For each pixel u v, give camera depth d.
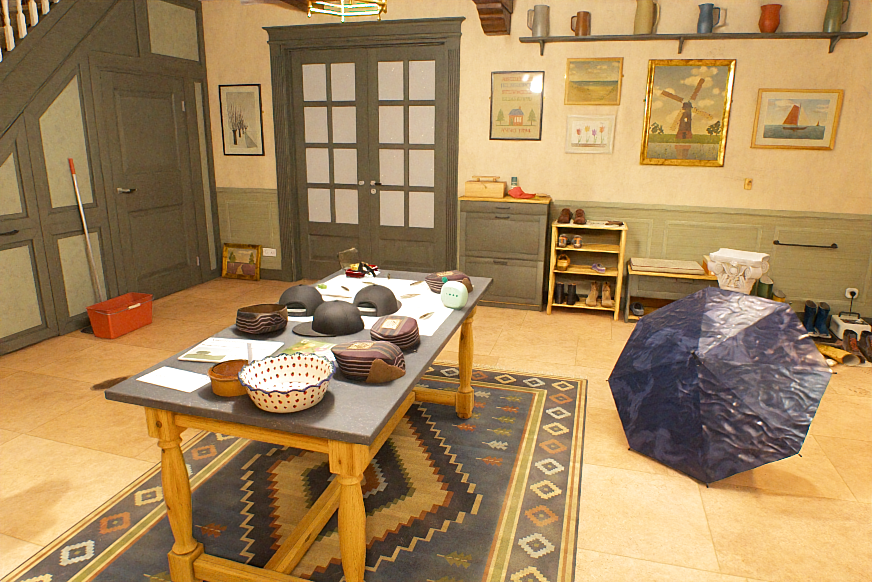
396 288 2.756
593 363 3.863
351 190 5.638
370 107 5.353
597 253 5.003
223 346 1.960
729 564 2.022
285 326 2.197
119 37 4.556
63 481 2.462
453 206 5.235
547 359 3.927
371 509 2.318
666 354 2.757
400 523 2.235
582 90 4.688
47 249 4.089
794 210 4.481
